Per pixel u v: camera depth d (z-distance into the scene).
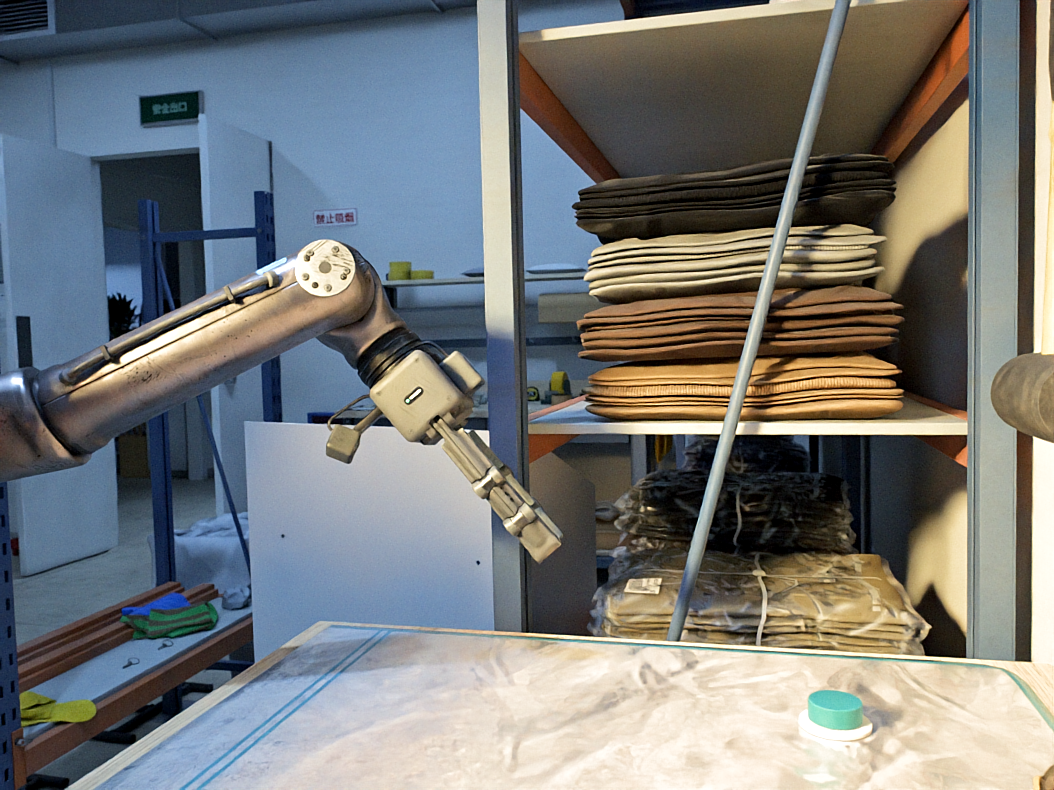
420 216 4.180
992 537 0.803
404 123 4.171
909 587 1.454
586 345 0.920
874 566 1.108
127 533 5.148
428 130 4.145
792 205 0.846
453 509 1.534
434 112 4.132
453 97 4.105
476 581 1.517
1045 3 0.765
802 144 0.840
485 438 1.489
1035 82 0.794
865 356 0.901
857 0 0.851
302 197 4.322
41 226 4.280
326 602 1.711
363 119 4.220
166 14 4.128
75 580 4.114
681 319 0.898
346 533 1.671
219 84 4.393
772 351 0.899
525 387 0.945
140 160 6.506
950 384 1.142
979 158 0.794
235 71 4.368
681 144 1.441
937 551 1.232
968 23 0.861
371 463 1.627
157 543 2.540
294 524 1.744
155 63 4.473
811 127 0.837
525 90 0.991
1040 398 0.525
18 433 0.650
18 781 1.570
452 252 4.153
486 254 0.903
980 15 0.786
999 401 0.594
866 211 0.879
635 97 1.155
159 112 4.451
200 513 5.722
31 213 4.223
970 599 0.843
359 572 1.660
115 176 6.247
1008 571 0.802
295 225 4.340
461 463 0.729
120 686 1.865
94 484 4.596
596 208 0.939
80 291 4.515
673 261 0.935
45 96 4.643
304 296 0.681
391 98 4.179
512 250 0.899
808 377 0.886
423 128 4.150
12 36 4.332
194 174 7.140
